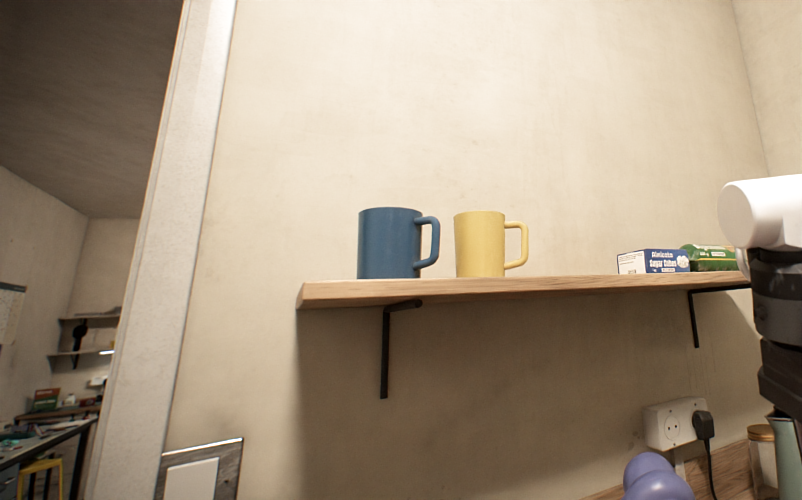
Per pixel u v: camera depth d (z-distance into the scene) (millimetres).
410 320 665
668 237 1018
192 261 535
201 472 489
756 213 380
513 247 794
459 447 654
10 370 3356
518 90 895
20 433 2528
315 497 549
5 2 1615
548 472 717
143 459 471
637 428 833
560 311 811
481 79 853
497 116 851
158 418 485
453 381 675
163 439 483
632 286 637
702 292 970
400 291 463
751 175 1276
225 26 623
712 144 1211
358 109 708
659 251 781
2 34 1779
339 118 688
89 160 3062
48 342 3901
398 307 564
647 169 1040
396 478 601
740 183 401
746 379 1033
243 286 566
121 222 4544
